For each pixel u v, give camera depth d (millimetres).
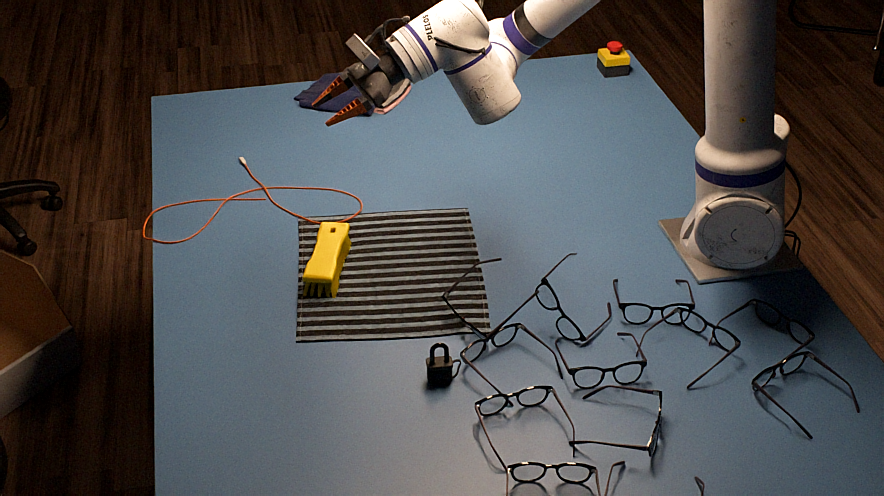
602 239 2432
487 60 2065
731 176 2011
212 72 4913
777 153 2012
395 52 2035
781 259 2348
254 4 5515
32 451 3052
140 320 3510
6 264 3319
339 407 2011
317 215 2518
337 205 2550
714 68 1943
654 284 2299
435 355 2124
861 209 3986
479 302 2249
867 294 3586
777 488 1845
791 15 5204
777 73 4858
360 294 2274
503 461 1900
